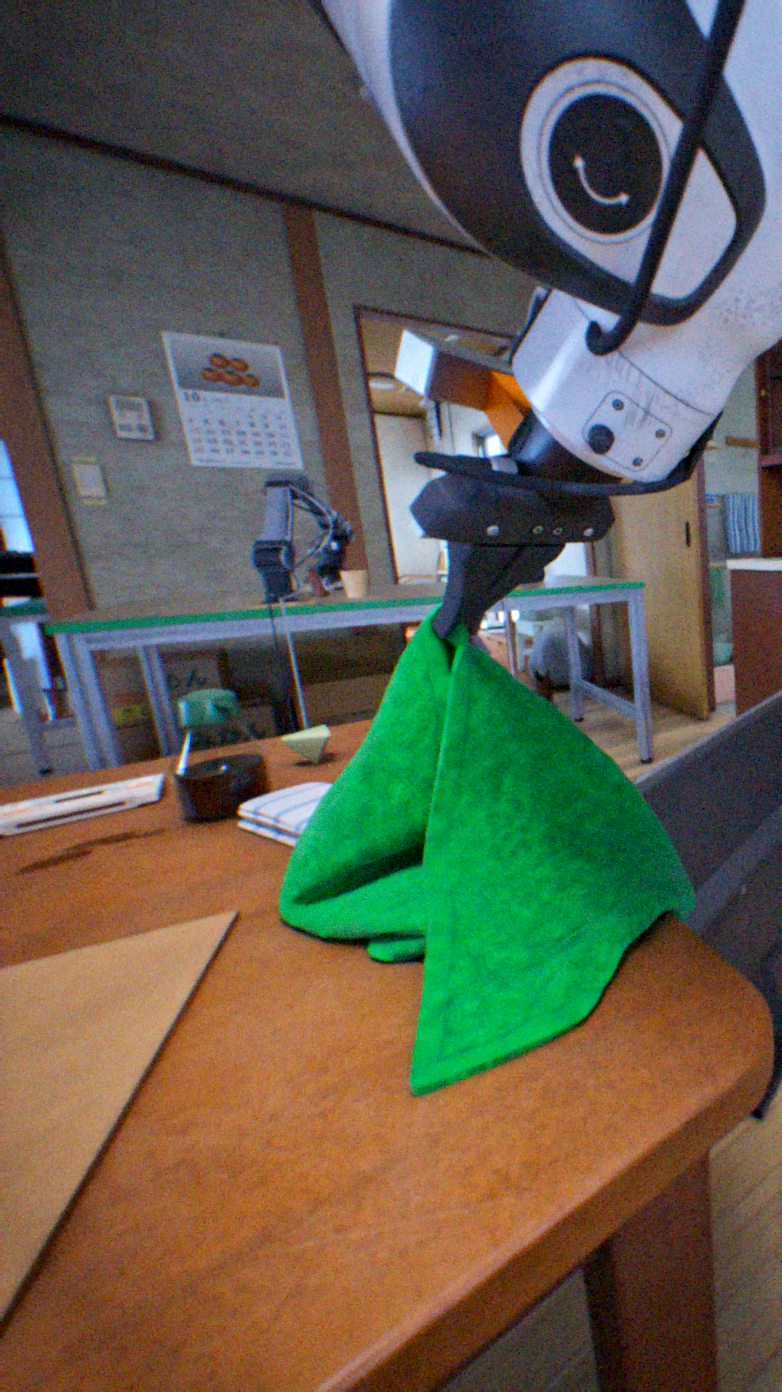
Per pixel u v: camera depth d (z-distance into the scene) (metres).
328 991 0.297
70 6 1.593
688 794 0.841
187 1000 0.289
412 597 1.846
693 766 0.849
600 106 0.151
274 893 0.383
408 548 6.773
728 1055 0.254
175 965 0.312
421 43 0.137
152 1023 0.274
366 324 3.909
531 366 0.253
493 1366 0.664
